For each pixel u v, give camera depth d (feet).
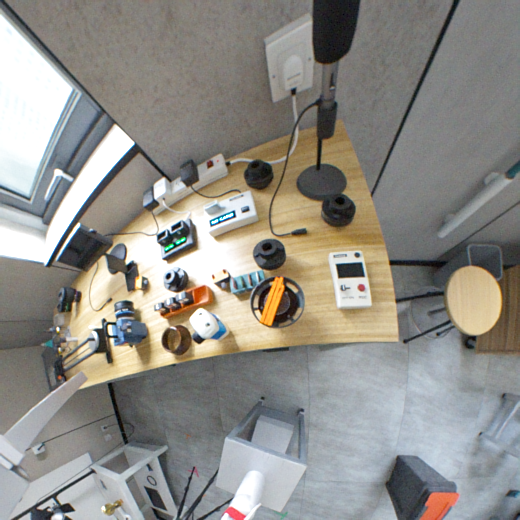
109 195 0.810
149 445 6.531
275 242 0.760
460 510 2.471
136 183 0.779
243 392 4.498
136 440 7.238
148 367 1.714
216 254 1.075
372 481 3.692
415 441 2.929
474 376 1.833
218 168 0.668
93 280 1.694
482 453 1.985
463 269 0.835
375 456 3.506
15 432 0.284
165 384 5.486
